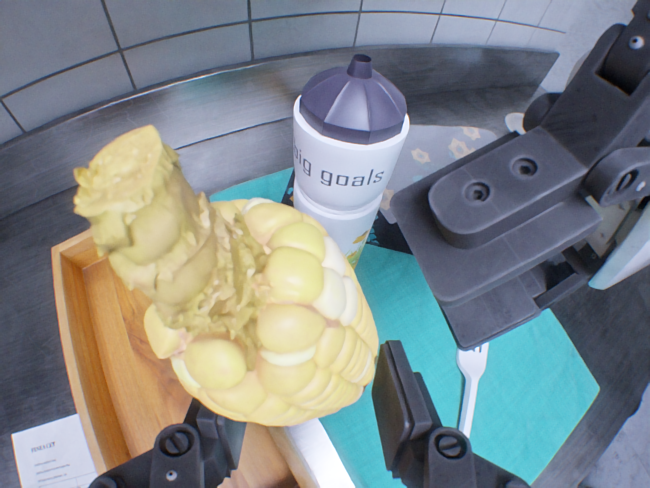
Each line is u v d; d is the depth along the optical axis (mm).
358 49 371
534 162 53
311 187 166
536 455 231
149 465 58
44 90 229
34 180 288
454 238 57
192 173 360
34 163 272
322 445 232
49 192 315
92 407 184
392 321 292
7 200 282
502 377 271
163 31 253
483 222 53
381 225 345
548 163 51
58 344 239
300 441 232
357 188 157
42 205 314
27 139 245
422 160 406
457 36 424
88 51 227
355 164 140
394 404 83
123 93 287
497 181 55
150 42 257
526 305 110
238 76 330
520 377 272
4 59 179
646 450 955
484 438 240
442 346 284
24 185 284
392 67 419
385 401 93
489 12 396
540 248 51
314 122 133
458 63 463
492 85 557
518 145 56
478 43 454
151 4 224
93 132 290
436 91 509
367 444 233
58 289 218
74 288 240
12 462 173
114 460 173
